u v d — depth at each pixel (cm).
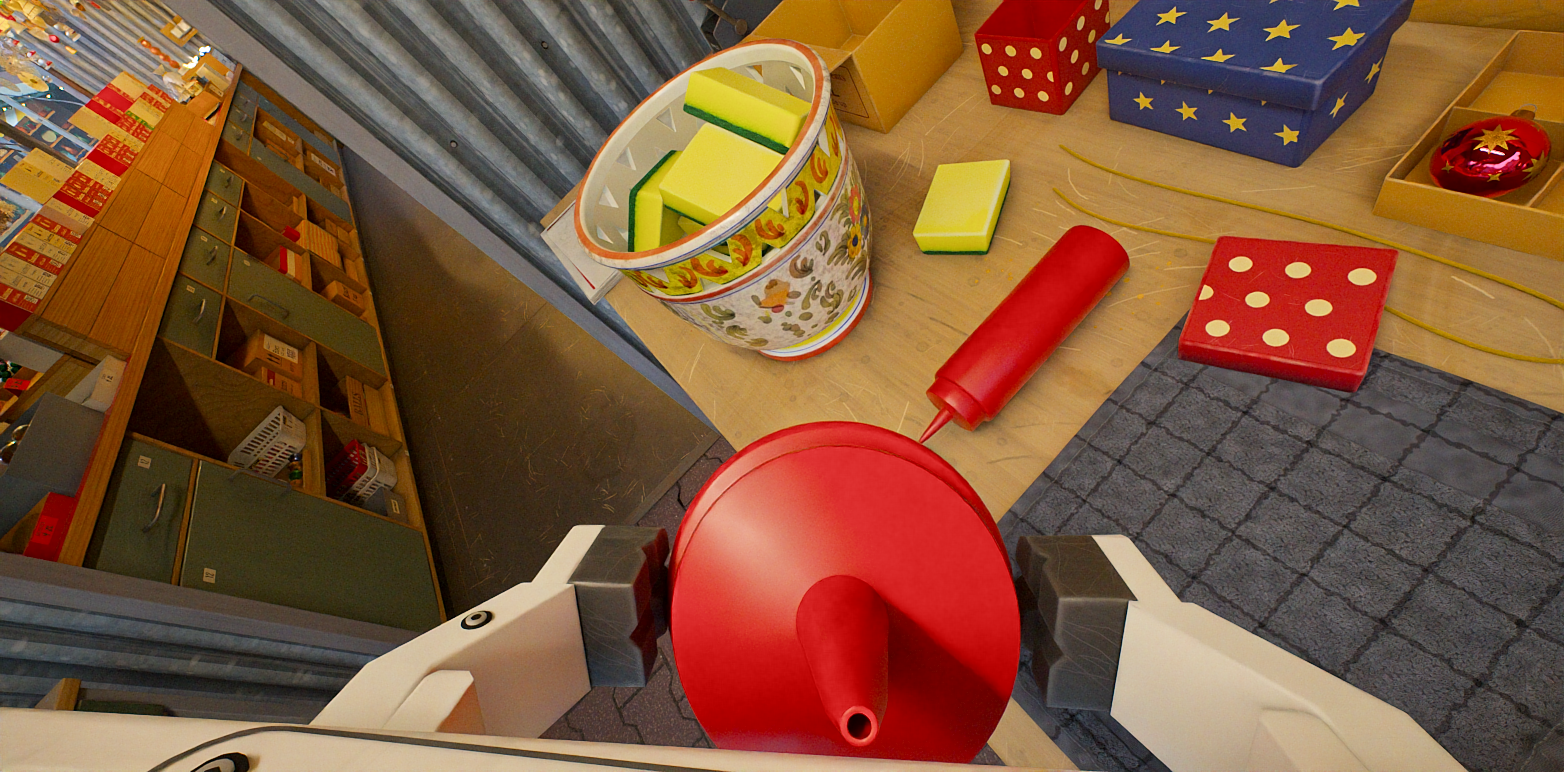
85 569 109.0
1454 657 29.9
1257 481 37.2
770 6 94.7
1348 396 37.2
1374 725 5.6
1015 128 62.2
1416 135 43.3
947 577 7.9
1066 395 45.9
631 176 56.9
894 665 7.7
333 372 261.8
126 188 230.8
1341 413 36.9
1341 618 32.4
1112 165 54.3
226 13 82.0
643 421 195.7
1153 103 51.7
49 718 5.4
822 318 52.6
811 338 58.6
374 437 233.4
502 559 194.7
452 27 95.4
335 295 319.0
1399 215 40.8
